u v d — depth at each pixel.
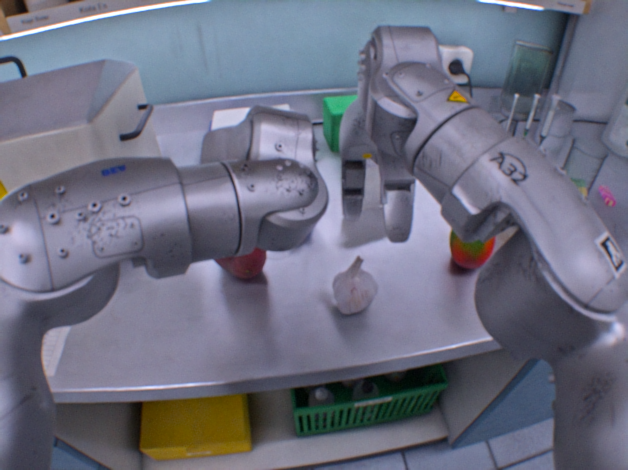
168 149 0.749
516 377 0.672
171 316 0.439
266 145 0.232
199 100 0.769
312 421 0.942
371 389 0.957
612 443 0.106
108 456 0.761
